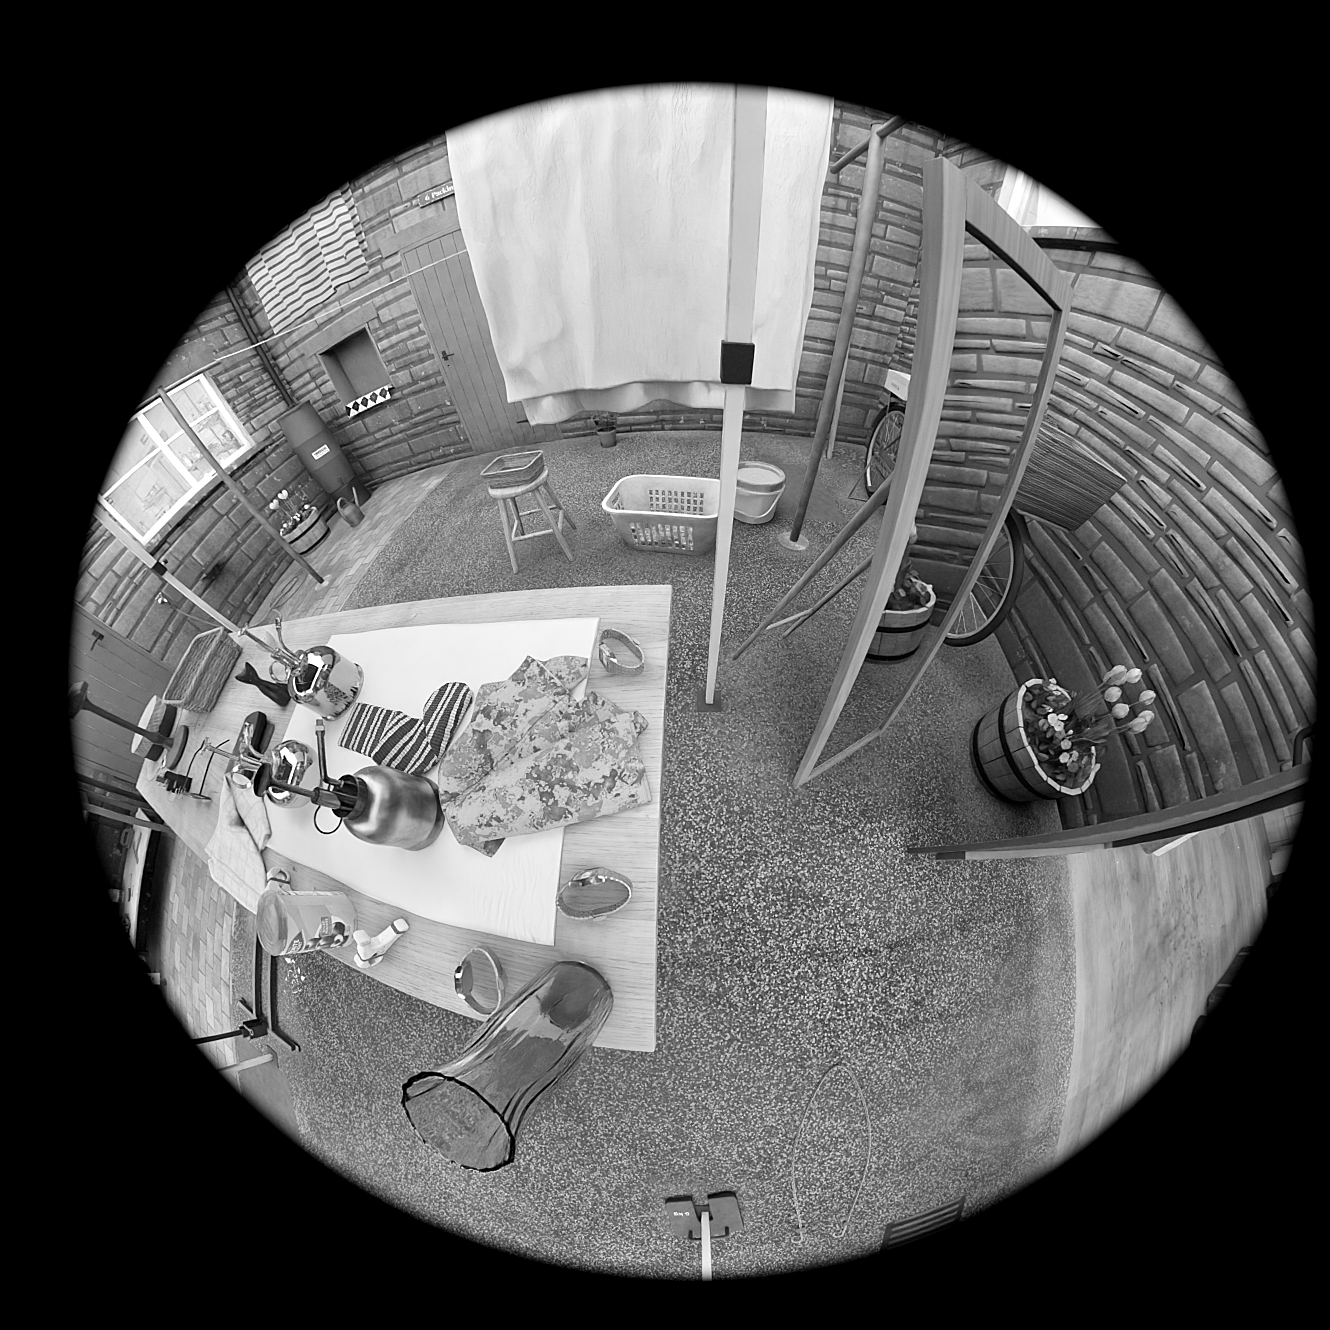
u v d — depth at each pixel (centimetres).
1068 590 89.5
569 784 31.9
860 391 201.3
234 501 116.6
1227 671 29.0
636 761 34.9
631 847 31.2
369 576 165.0
